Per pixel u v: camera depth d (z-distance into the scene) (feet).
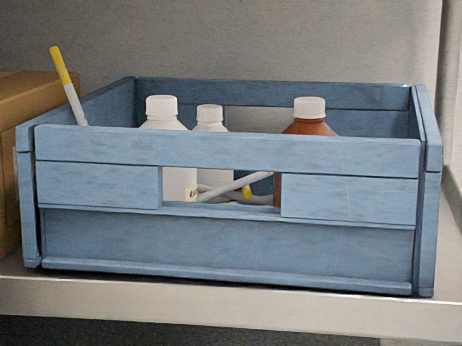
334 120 2.961
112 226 2.251
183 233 2.217
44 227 2.293
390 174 2.028
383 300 1.976
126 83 2.958
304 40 3.426
